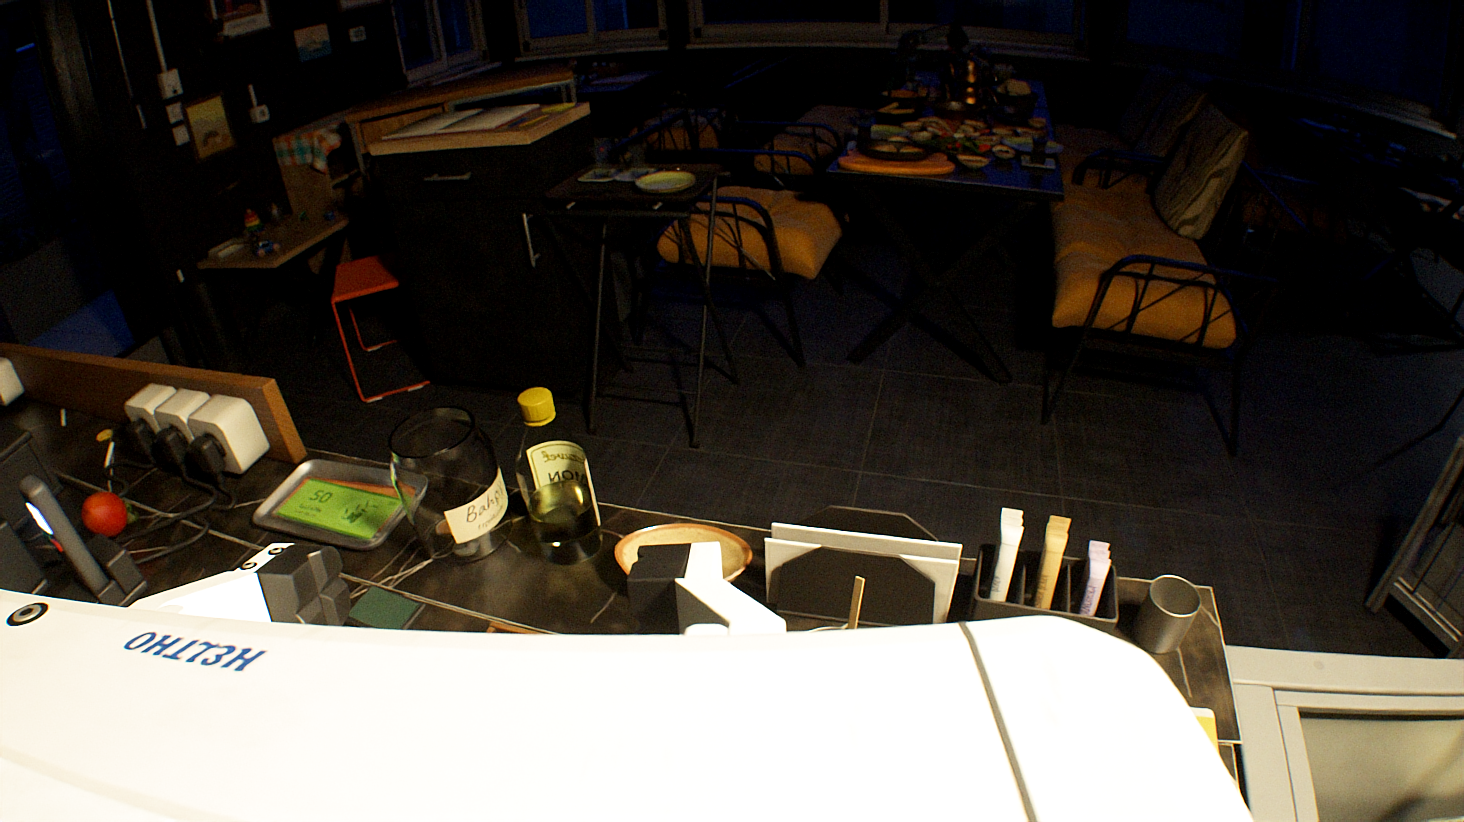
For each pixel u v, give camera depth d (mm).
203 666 77
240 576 123
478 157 2050
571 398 2586
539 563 676
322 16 3374
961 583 618
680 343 2916
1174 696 64
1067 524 545
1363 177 3636
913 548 562
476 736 67
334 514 741
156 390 833
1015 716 65
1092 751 58
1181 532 1846
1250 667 521
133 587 637
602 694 74
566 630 608
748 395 2573
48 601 92
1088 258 2215
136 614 90
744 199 2415
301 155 3258
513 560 681
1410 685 461
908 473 2165
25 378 1031
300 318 3488
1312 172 3777
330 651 82
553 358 2412
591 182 2154
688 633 99
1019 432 2288
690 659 80
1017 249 3536
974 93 2942
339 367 2994
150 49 2451
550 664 80
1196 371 2515
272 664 79
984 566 593
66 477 845
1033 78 4143
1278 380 2426
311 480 794
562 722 69
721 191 2938
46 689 69
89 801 55
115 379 888
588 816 57
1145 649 534
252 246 3026
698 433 2331
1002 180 2140
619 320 2712
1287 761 446
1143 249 2296
